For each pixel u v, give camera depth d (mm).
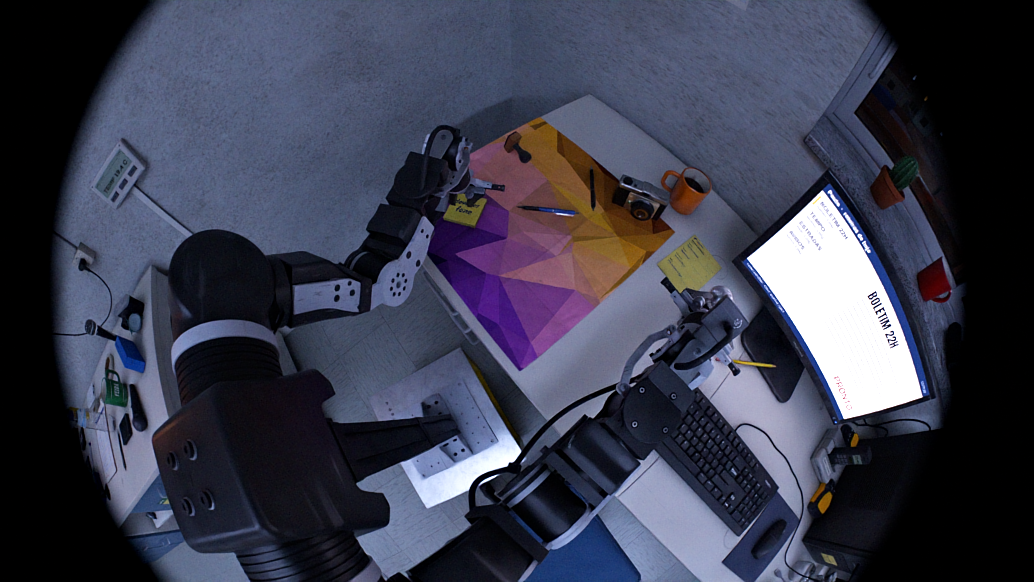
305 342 1372
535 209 695
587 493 257
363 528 167
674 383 270
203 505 81
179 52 280
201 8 243
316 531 122
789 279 444
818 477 420
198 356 139
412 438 440
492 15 833
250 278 203
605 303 622
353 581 117
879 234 321
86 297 325
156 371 428
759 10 302
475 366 1085
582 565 643
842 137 402
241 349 165
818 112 346
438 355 1347
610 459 257
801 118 394
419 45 787
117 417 357
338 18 548
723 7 364
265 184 785
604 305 621
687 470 480
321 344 1368
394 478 1148
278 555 100
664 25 517
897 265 292
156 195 469
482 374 1314
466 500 1116
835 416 400
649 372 287
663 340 590
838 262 328
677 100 656
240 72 468
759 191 612
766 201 609
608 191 721
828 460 411
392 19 653
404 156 1139
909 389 198
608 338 597
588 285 636
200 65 358
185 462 93
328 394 240
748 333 572
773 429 499
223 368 147
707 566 395
